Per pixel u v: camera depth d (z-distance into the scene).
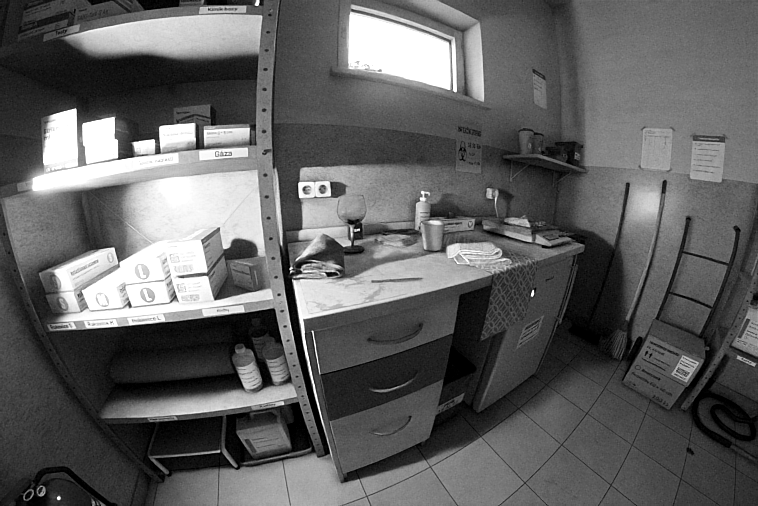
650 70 0.808
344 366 0.510
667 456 0.431
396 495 0.631
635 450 0.541
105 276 0.451
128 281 0.416
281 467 0.714
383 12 0.932
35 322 0.254
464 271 0.635
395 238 0.939
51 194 0.364
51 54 0.176
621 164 1.202
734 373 0.465
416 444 0.860
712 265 0.684
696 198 0.754
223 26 0.364
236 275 0.595
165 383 0.596
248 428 0.685
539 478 0.601
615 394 0.885
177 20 0.292
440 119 1.093
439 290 0.534
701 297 0.744
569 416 0.854
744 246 0.495
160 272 0.455
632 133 1.071
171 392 0.568
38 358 0.254
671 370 0.674
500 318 0.685
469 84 1.244
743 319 0.402
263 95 0.422
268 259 0.523
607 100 1.168
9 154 0.195
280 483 0.643
